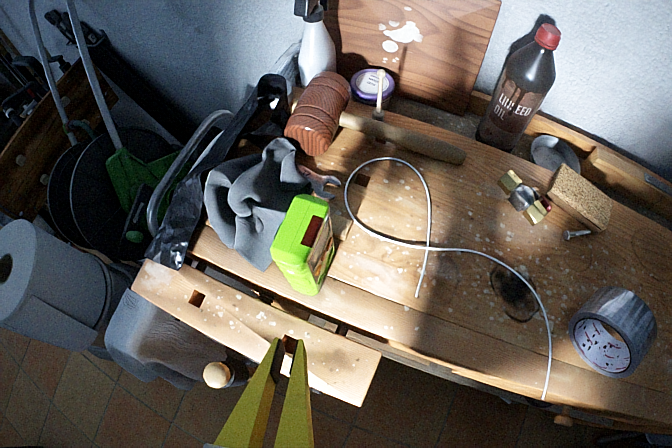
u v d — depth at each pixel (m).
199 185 0.418
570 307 0.382
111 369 1.150
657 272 0.392
